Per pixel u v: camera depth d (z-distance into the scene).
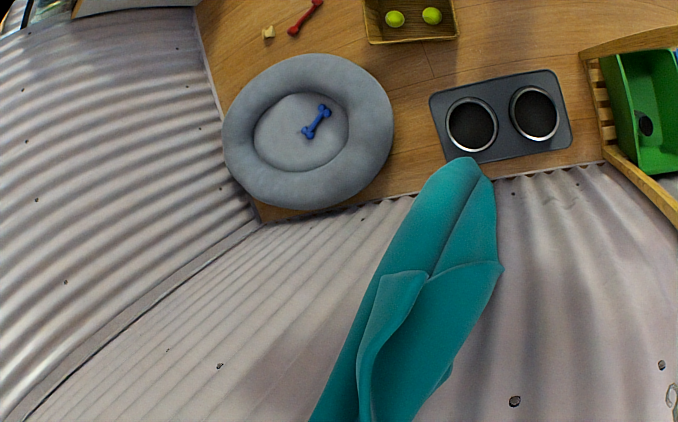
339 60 1.002
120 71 0.938
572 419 0.224
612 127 0.715
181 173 1.238
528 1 0.707
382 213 1.153
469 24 0.853
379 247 0.878
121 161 0.973
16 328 0.466
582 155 0.855
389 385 0.262
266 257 1.088
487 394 0.311
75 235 0.771
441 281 0.376
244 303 0.789
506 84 0.891
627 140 0.613
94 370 0.628
